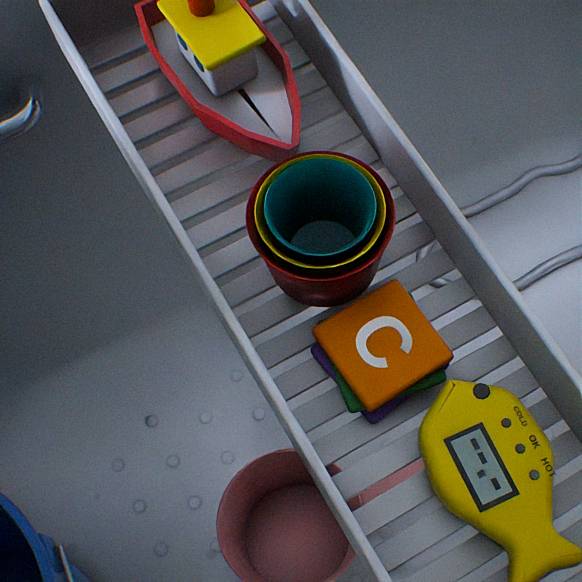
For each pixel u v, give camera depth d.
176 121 0.505
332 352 0.429
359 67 0.740
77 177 0.667
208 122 0.477
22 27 0.530
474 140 0.910
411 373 0.426
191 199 0.487
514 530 0.399
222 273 0.470
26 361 0.811
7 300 0.741
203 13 0.454
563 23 0.827
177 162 0.715
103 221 0.726
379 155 0.499
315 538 0.790
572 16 0.824
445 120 0.867
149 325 0.852
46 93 0.582
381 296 0.441
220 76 0.469
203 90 0.487
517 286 0.878
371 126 0.485
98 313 0.816
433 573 0.415
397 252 0.477
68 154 0.642
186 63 0.493
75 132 0.627
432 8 0.725
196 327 0.861
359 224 0.453
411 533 0.421
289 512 0.799
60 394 0.832
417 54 0.766
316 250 0.465
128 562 0.783
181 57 0.495
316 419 0.441
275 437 0.828
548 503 0.405
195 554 0.787
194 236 0.478
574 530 0.424
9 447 0.815
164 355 0.851
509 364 0.860
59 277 0.753
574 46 0.861
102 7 0.509
